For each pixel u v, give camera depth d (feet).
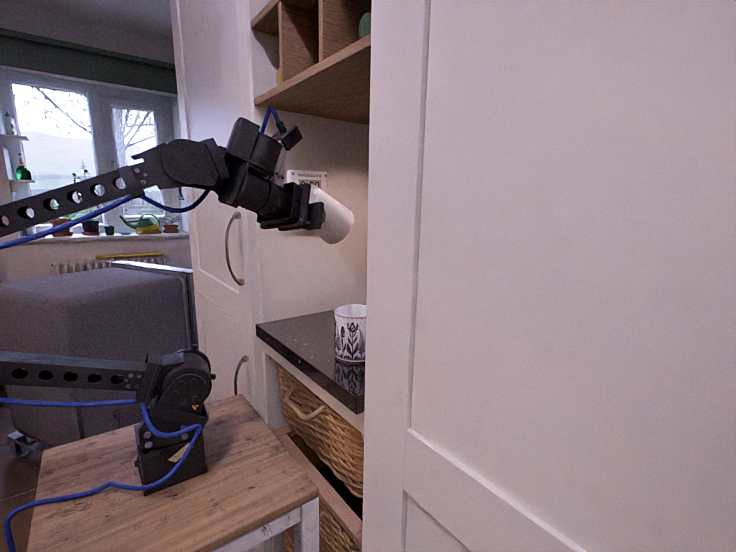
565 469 1.044
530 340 1.083
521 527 1.154
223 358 3.865
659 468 0.862
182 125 4.016
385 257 1.530
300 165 2.879
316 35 2.293
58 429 4.958
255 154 1.793
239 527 1.652
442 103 1.238
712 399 0.772
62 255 9.076
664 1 0.760
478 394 1.258
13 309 4.857
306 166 2.910
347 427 2.145
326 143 2.977
